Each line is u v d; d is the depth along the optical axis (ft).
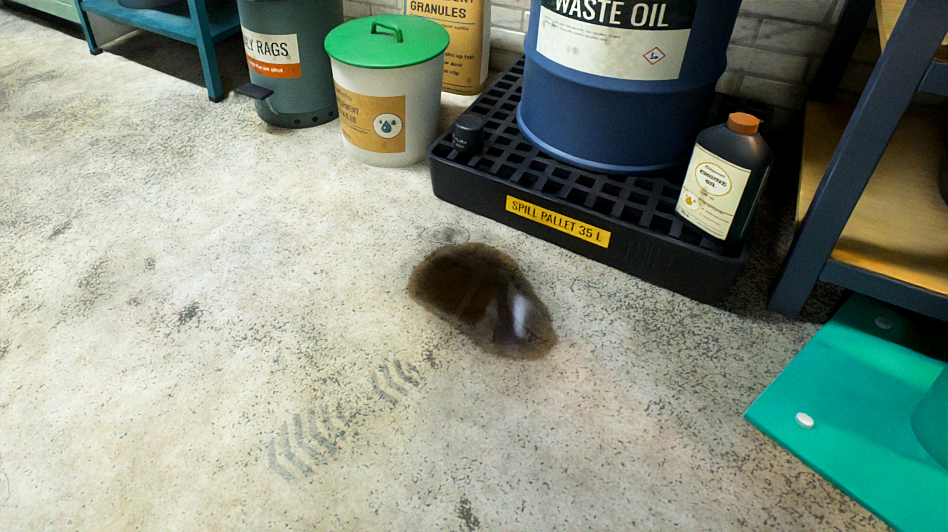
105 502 2.535
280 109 5.132
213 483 2.562
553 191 4.056
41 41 7.843
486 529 2.307
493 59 5.782
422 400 2.814
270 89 5.064
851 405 2.568
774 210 3.723
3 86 6.634
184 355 3.176
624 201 3.355
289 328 3.274
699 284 3.085
